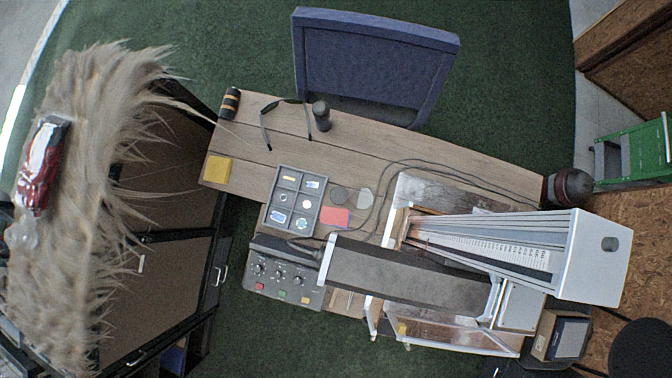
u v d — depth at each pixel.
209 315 1.431
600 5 1.743
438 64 0.702
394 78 0.771
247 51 1.661
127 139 0.560
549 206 1.590
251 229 1.572
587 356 1.053
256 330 1.531
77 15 1.726
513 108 1.632
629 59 1.248
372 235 0.862
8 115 1.651
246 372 1.502
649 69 1.197
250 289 0.821
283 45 1.661
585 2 1.739
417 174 0.884
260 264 0.825
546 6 1.716
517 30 1.692
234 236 1.567
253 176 0.882
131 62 0.536
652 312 0.770
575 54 1.668
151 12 1.706
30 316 0.486
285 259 0.728
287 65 1.654
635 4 1.001
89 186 0.524
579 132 1.632
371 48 0.692
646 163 1.093
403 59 0.705
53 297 0.492
